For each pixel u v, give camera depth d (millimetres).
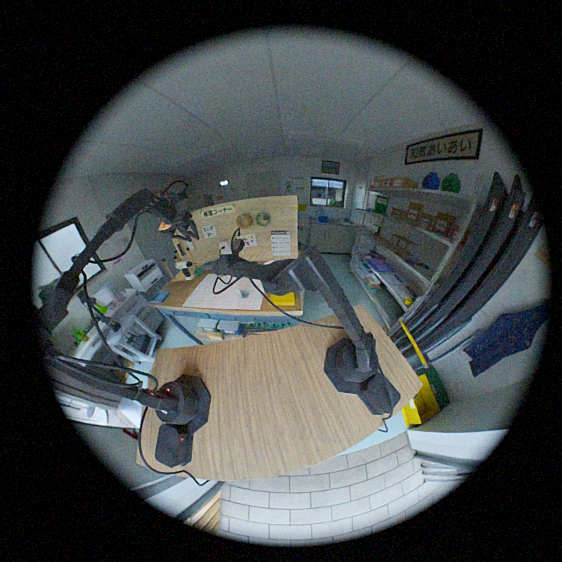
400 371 287
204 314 635
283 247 897
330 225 2516
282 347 409
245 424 203
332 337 436
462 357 422
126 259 913
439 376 595
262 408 245
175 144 631
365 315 510
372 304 1648
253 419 217
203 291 669
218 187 2231
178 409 152
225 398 254
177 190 1664
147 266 1109
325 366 342
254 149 1472
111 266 682
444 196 416
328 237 2669
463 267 364
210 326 1001
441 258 749
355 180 2178
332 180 2345
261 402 259
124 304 705
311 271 174
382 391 222
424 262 983
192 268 900
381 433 451
